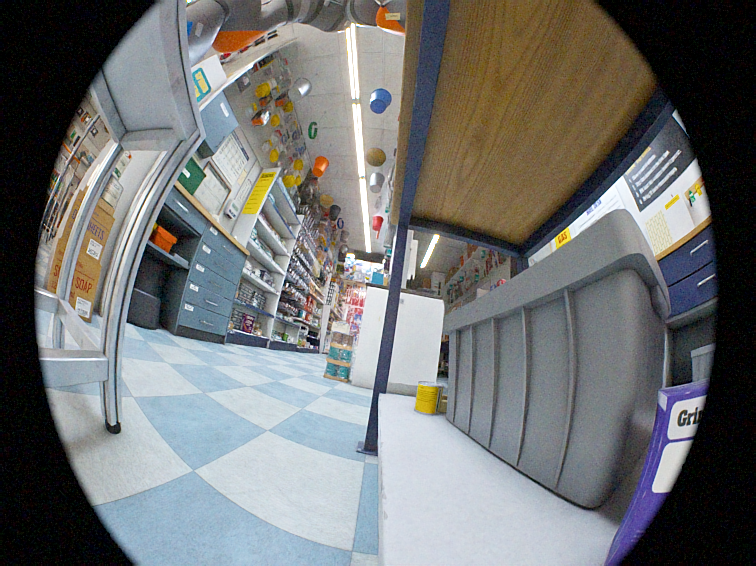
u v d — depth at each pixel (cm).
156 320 75.1
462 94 26.8
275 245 259.6
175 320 92.7
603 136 14.8
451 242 516.4
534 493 8.1
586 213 125.9
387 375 55.9
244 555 7.4
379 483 13.9
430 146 41.8
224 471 20.9
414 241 205.8
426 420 33.0
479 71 20.7
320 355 433.4
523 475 11.4
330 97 210.2
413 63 23.2
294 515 18.8
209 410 38.5
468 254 465.3
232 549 7.2
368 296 179.2
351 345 176.5
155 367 37.9
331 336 590.4
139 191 43.2
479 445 21.0
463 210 60.5
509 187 45.0
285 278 302.1
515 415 15.9
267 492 21.6
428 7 10.3
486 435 20.1
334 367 168.7
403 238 67.1
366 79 181.1
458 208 60.4
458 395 31.0
